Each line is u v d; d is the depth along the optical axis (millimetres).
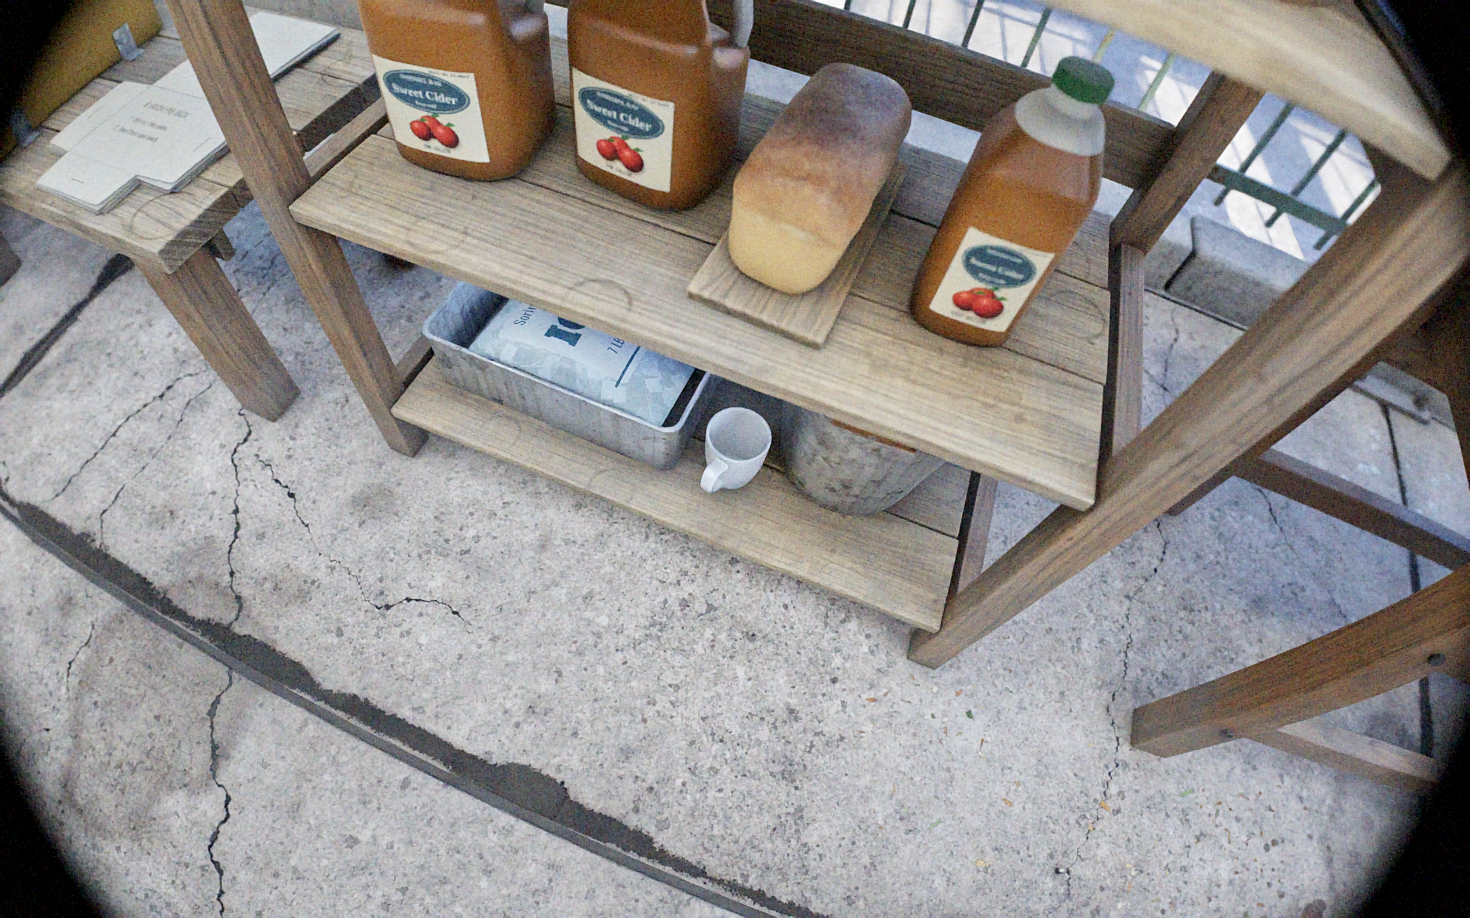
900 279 677
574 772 854
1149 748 920
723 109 633
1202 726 807
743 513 921
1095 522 578
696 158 643
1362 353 360
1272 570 1126
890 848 844
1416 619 547
